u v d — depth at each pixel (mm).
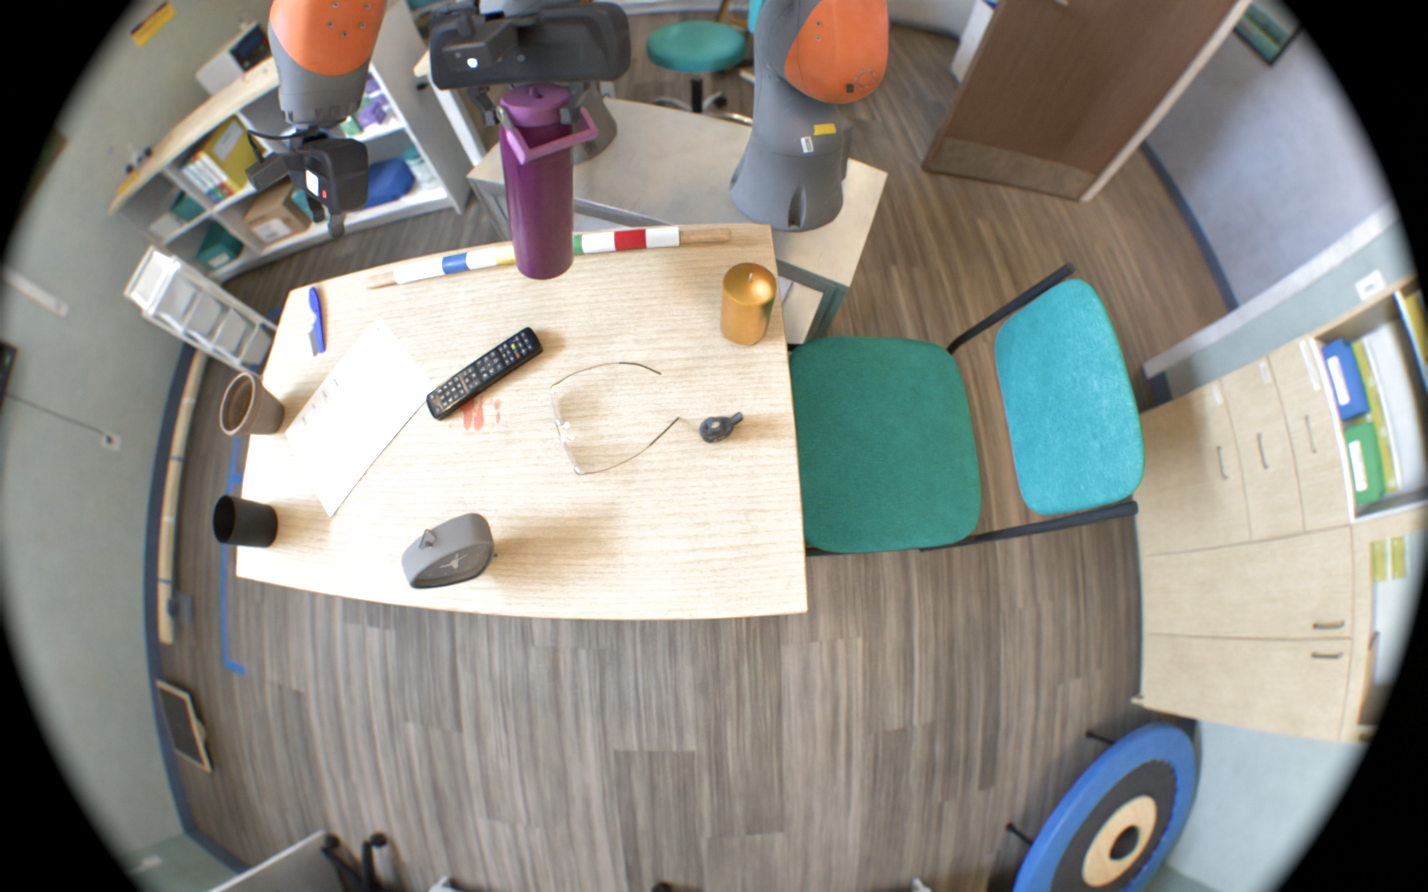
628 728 1114
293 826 897
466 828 992
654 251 669
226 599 1146
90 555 720
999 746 1069
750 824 1030
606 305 643
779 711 1130
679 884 965
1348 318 319
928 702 1124
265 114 863
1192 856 601
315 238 1556
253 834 838
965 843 972
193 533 1210
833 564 1241
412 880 900
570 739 1100
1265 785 449
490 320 638
